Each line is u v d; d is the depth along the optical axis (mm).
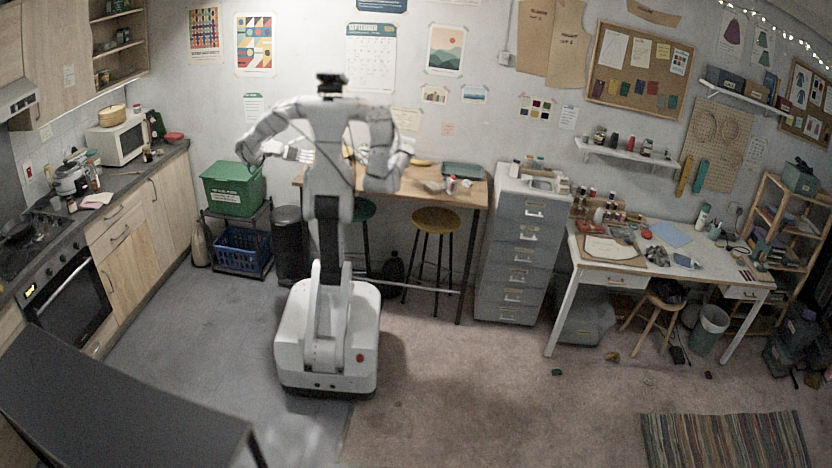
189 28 2386
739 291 2084
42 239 1644
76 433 1012
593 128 2415
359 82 2475
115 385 1228
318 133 1802
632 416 2140
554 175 2492
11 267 1424
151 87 2634
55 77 1670
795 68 1876
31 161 1859
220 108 2667
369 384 2097
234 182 2596
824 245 2349
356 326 2170
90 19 2073
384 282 2667
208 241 2862
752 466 1683
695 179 2430
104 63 2354
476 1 2141
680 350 2525
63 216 1849
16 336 1362
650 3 1965
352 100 1768
